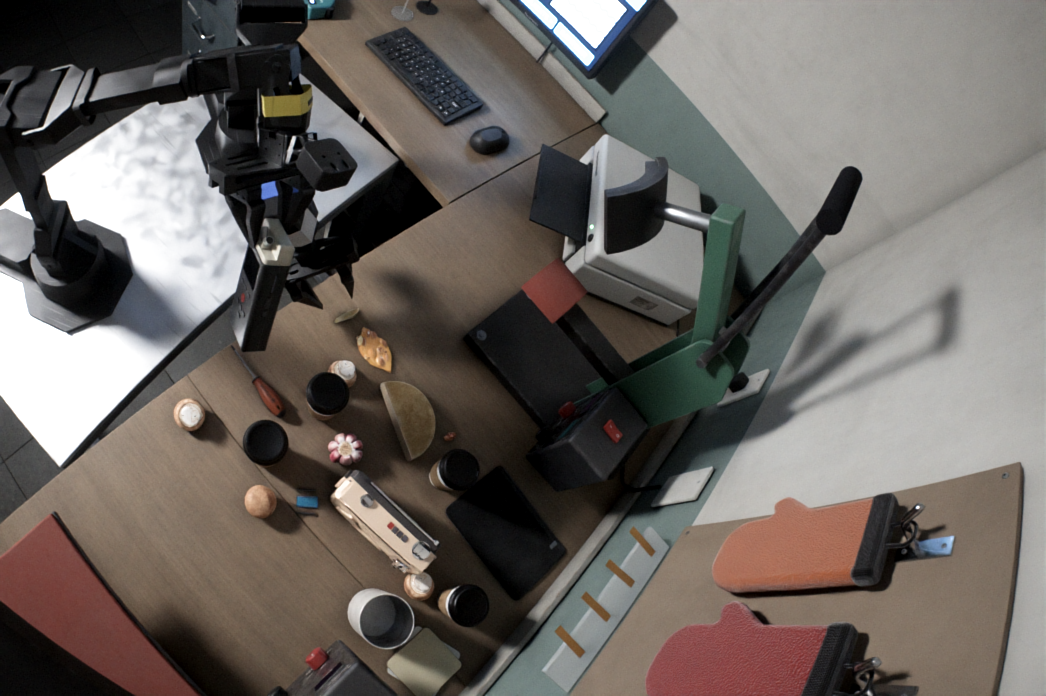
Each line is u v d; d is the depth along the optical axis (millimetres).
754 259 1401
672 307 1199
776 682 364
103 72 1615
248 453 681
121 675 468
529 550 926
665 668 477
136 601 608
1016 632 271
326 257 785
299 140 499
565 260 1185
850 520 462
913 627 342
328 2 1108
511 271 1128
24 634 246
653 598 671
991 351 541
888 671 327
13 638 234
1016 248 641
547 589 920
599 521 1019
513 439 996
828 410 764
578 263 1114
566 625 794
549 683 679
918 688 293
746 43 1076
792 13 968
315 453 820
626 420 874
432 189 1126
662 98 1296
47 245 587
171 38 1808
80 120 423
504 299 1096
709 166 1329
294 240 725
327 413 759
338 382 776
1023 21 665
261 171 491
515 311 1061
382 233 1517
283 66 452
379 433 883
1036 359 460
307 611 726
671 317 1238
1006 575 304
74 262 675
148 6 1794
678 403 832
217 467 738
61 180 762
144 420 703
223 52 448
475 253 1102
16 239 651
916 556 397
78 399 685
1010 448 411
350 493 726
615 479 1070
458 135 1195
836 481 612
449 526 882
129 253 798
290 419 819
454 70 1268
